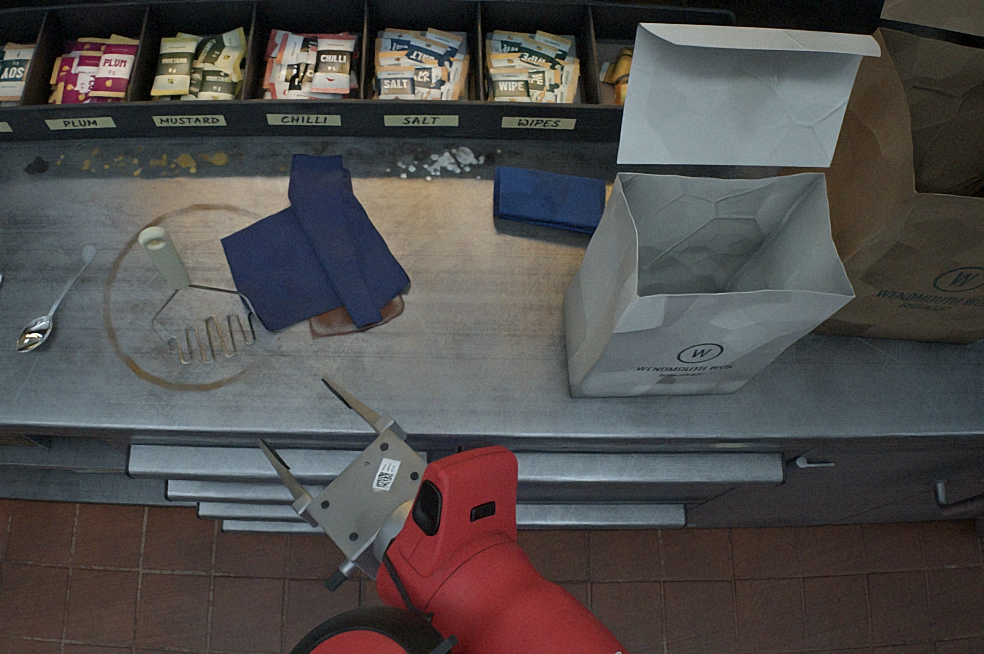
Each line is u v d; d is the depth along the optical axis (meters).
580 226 0.905
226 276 0.898
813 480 1.060
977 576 1.628
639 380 0.784
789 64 0.574
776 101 0.595
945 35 1.032
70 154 0.958
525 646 0.434
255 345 0.869
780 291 0.598
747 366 0.749
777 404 0.844
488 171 0.944
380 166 0.947
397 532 0.523
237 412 0.844
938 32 1.034
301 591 1.640
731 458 0.895
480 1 0.951
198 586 1.643
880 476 1.043
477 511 0.488
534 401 0.847
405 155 0.952
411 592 0.486
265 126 0.939
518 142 0.958
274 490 1.043
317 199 0.914
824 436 0.833
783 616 1.611
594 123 0.921
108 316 0.882
